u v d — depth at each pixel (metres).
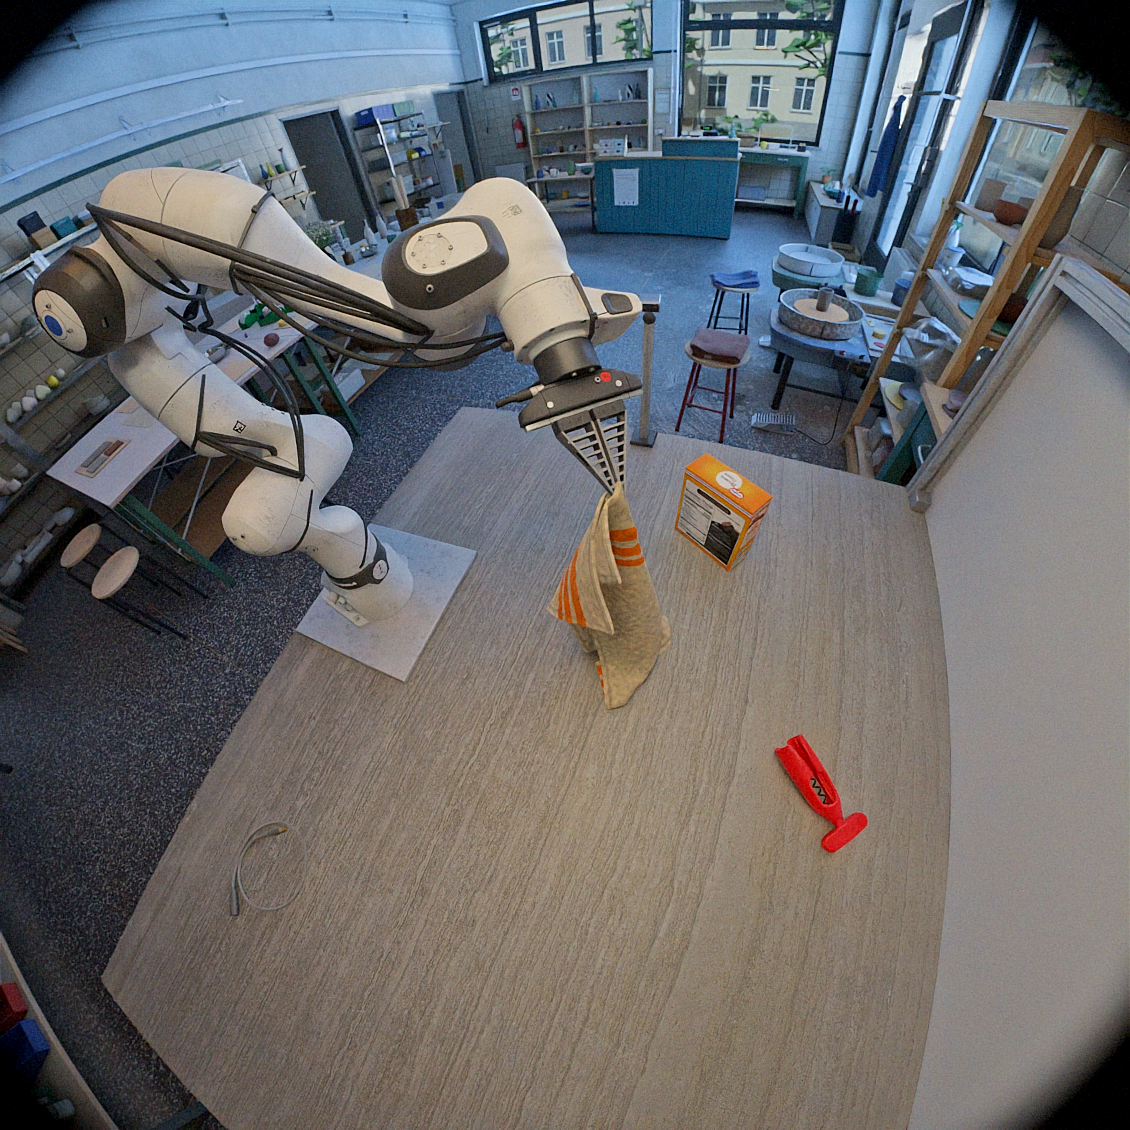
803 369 2.423
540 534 0.897
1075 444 0.395
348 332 0.342
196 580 2.026
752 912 0.476
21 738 1.560
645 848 0.548
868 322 1.857
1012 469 0.527
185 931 0.507
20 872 1.155
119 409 1.848
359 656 0.768
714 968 0.443
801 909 0.466
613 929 0.491
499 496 0.977
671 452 0.995
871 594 0.718
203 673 1.677
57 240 1.728
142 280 0.298
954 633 0.616
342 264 2.633
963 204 0.923
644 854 0.543
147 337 0.365
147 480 2.779
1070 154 0.459
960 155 1.606
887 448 1.575
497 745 0.661
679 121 4.599
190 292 0.381
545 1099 0.370
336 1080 0.388
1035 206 0.580
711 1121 0.331
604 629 0.490
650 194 4.008
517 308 0.333
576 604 0.515
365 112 3.621
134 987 0.447
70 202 1.851
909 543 0.768
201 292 0.399
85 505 2.453
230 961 0.483
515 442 1.084
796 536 0.815
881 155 2.500
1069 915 0.251
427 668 0.753
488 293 0.332
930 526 0.771
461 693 0.719
